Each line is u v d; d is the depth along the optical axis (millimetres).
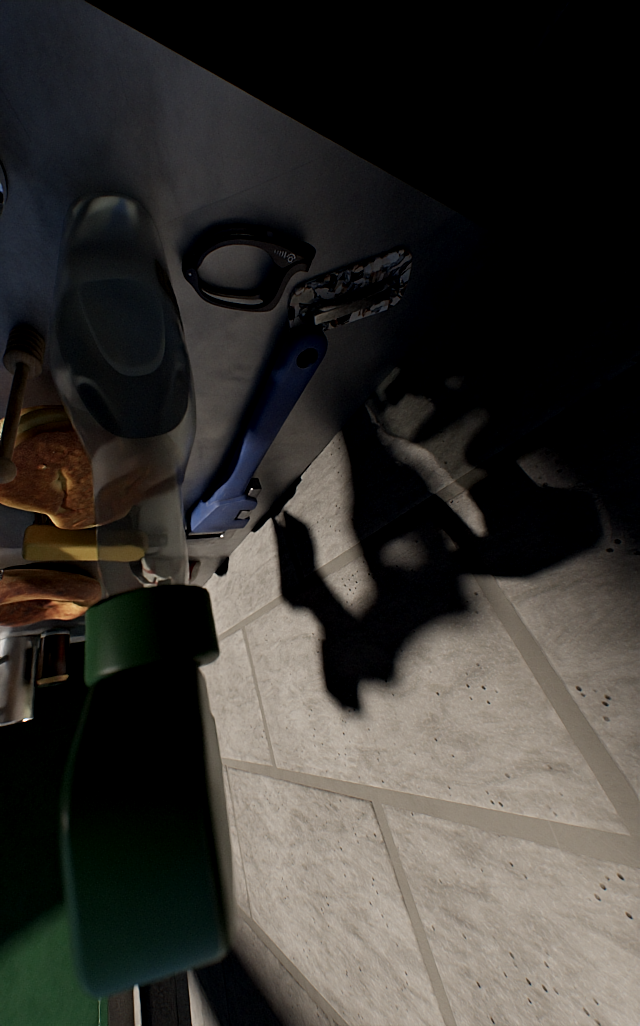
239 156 157
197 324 223
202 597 89
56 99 132
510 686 210
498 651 217
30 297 189
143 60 128
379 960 294
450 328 250
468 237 211
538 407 201
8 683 725
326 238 194
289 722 429
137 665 72
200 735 56
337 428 352
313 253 184
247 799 527
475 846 227
